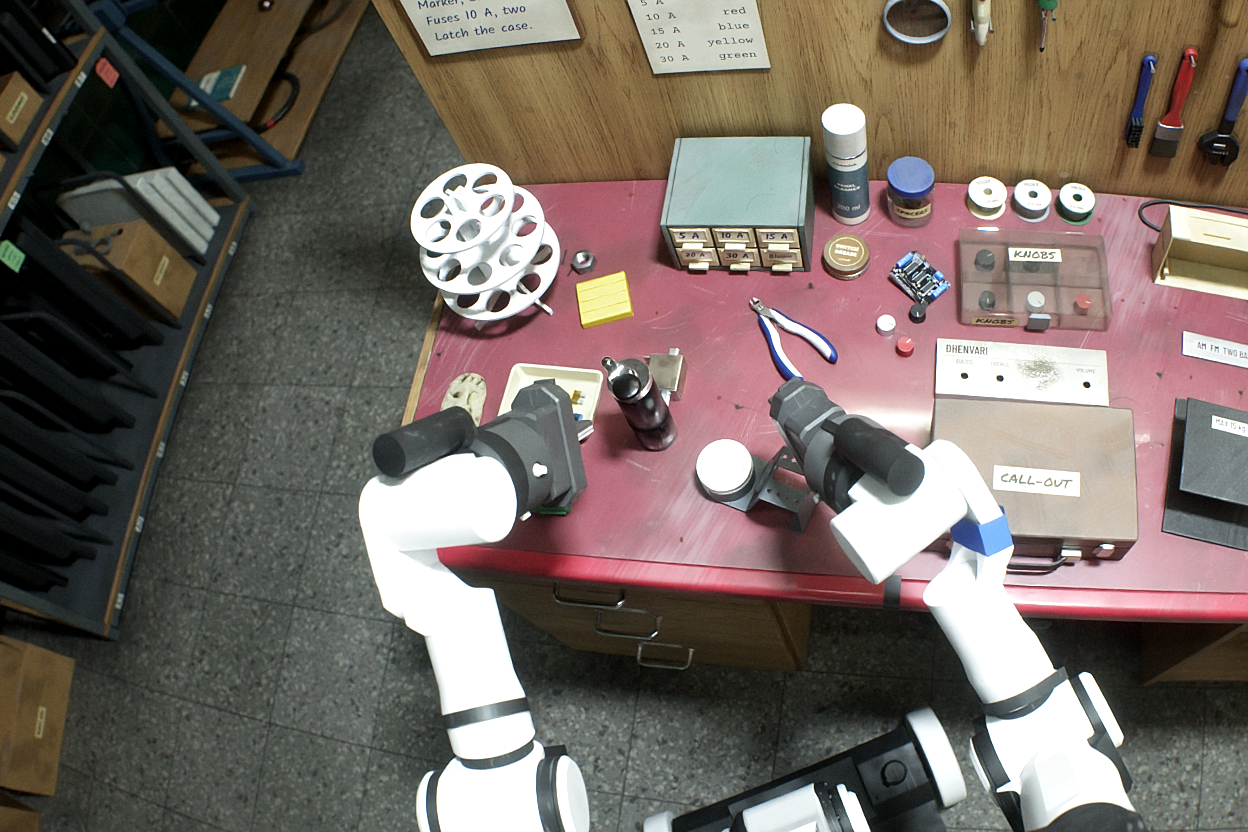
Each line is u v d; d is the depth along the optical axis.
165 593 2.250
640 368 1.036
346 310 2.475
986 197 1.175
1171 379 1.054
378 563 0.726
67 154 2.453
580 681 1.938
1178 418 1.029
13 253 1.777
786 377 1.153
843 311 1.186
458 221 1.117
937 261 1.186
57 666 2.159
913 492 0.707
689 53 1.078
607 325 1.251
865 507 0.731
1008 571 1.013
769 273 1.231
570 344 1.251
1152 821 1.567
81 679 2.207
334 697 2.036
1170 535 0.983
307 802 1.945
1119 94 0.997
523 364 1.226
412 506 0.700
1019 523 0.957
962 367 1.104
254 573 2.211
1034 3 0.901
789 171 1.161
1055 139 1.103
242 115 2.567
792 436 0.883
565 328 1.263
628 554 1.118
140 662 2.185
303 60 2.962
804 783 1.583
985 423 1.009
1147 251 1.128
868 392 1.135
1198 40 0.877
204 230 2.604
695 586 1.089
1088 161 1.126
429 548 0.731
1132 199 1.163
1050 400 1.063
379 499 0.718
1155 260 1.098
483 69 1.149
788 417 0.887
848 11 0.975
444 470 0.701
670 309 1.240
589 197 1.347
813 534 1.080
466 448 0.763
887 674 1.812
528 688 1.955
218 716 2.076
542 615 1.577
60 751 2.132
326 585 2.154
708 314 1.225
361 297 2.481
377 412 2.316
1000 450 0.993
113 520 2.301
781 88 1.118
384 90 2.830
